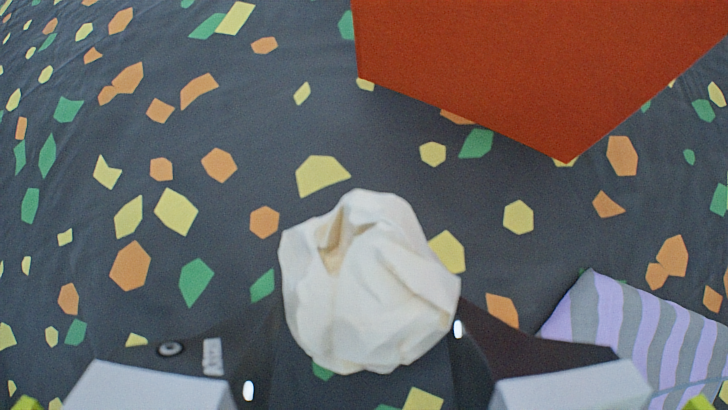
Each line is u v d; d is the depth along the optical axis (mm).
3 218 218
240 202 208
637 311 158
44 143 231
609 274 185
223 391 68
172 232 206
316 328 108
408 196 203
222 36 239
